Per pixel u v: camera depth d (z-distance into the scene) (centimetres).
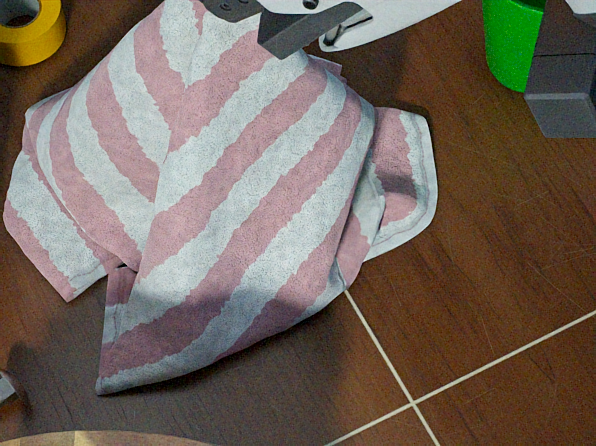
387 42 88.0
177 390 77.3
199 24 67.3
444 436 76.2
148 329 76.1
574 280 80.5
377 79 86.7
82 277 79.6
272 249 75.9
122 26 88.5
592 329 79.1
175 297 74.1
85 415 76.6
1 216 82.2
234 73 68.7
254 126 71.5
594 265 81.0
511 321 79.3
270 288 76.6
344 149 75.8
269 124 71.9
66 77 86.7
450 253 81.3
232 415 76.7
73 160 76.7
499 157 84.2
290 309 77.4
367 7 54.9
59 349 78.4
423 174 83.4
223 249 74.4
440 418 76.6
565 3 56.8
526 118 85.5
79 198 78.9
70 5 89.2
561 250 81.4
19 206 80.9
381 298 79.9
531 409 76.9
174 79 69.9
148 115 72.5
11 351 78.3
